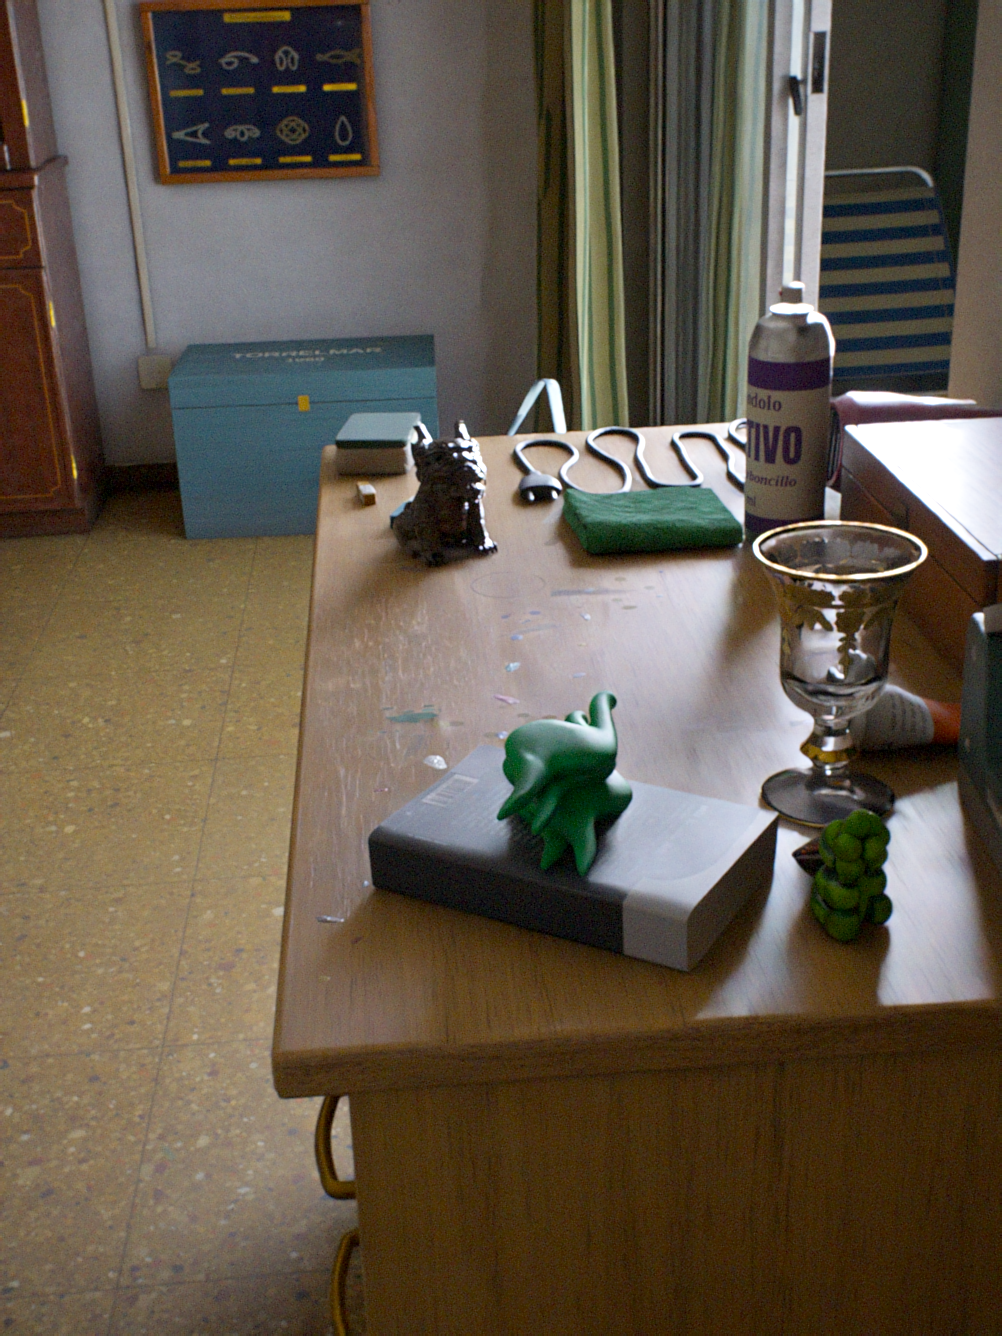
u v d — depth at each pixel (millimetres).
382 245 4047
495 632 1099
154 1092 1947
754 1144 726
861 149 4045
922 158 4065
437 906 781
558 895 740
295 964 740
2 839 2533
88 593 3532
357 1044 684
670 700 988
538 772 748
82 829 2553
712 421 3348
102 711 2961
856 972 719
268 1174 1807
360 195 3997
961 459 1133
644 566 1208
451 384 4193
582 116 3432
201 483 3792
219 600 3464
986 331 1584
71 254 3915
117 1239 1725
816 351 1171
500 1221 732
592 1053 689
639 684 1012
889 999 700
